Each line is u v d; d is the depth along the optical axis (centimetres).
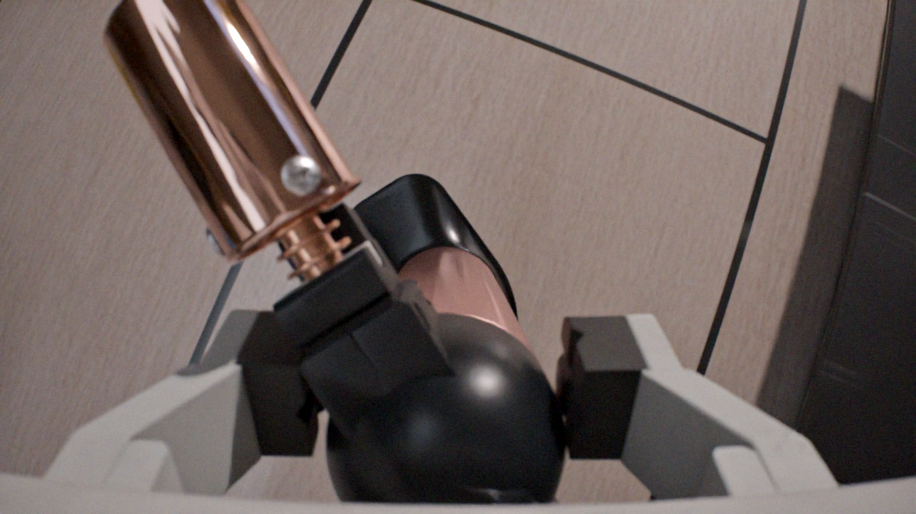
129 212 31.2
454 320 9.7
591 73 33.1
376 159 32.0
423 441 7.8
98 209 31.2
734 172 32.4
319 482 29.3
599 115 32.7
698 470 7.7
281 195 7.7
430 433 7.8
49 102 32.2
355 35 33.1
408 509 5.2
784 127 32.9
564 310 31.0
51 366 29.8
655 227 31.8
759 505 5.2
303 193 7.7
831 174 32.5
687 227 31.8
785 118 33.0
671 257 31.5
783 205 32.2
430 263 17.1
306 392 8.7
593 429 8.9
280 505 5.2
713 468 6.7
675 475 8.2
